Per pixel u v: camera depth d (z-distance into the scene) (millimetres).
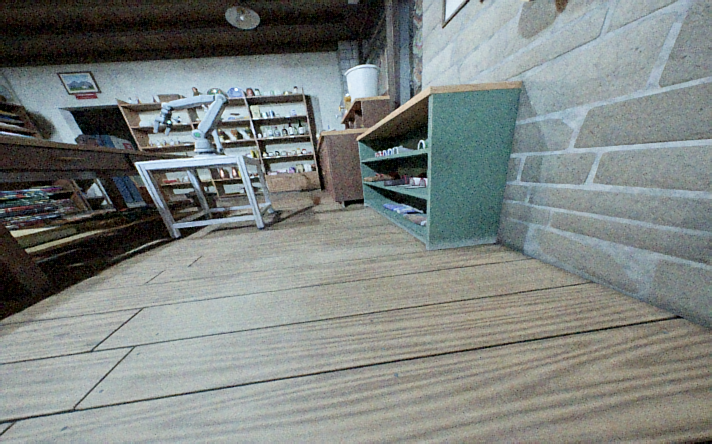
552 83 602
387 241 1035
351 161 1869
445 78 1027
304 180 3649
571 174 597
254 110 3234
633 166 479
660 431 279
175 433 324
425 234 907
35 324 623
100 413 362
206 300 669
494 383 354
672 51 404
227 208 1901
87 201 3711
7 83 3009
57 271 1024
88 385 415
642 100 449
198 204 2114
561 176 622
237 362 437
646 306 489
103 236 1673
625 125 479
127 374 432
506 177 800
